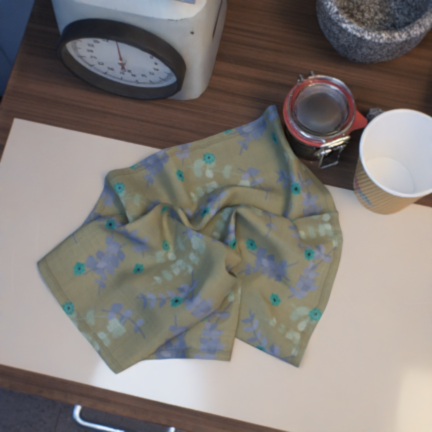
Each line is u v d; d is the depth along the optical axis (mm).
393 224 750
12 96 788
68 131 776
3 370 709
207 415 698
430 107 788
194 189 757
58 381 706
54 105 786
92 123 780
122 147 771
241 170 762
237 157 767
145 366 709
